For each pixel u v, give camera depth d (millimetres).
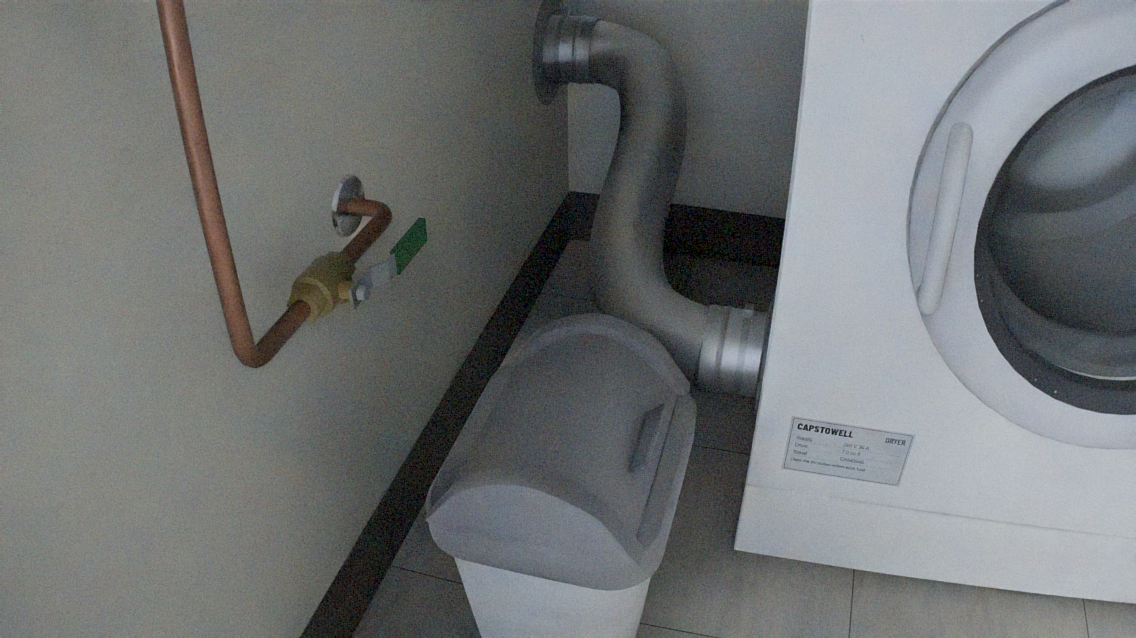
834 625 926
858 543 945
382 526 979
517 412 740
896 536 924
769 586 979
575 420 707
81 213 471
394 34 830
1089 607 906
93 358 500
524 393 764
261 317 687
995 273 771
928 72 643
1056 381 726
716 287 1501
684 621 944
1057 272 1027
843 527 938
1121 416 709
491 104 1129
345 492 882
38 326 449
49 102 429
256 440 703
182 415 599
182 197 565
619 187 1171
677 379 814
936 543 913
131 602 556
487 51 1083
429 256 1011
